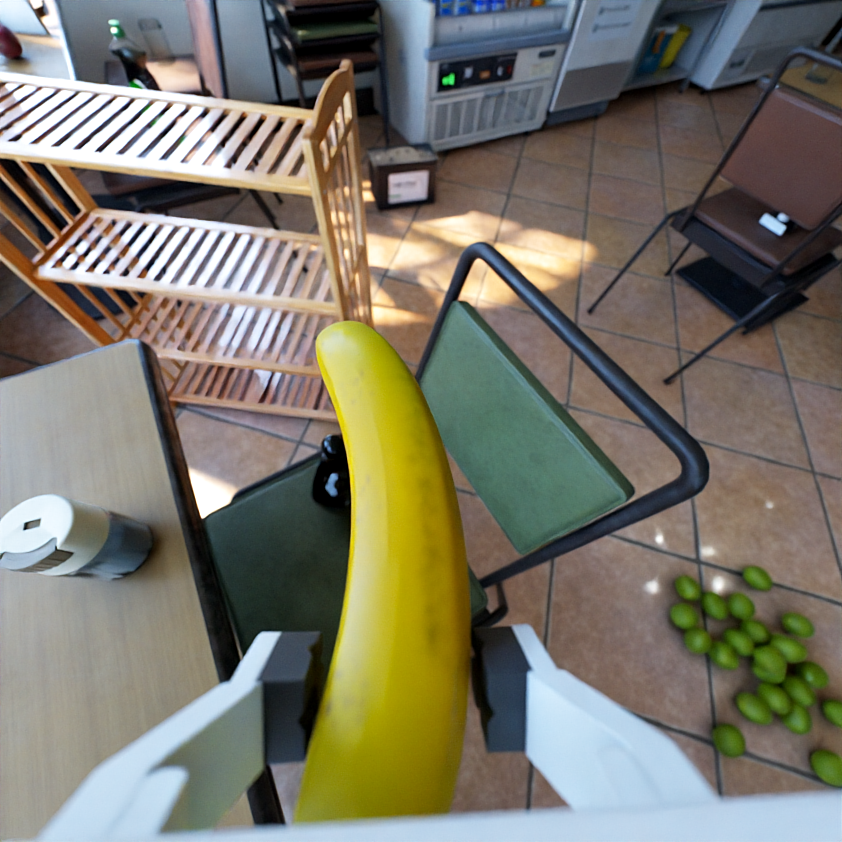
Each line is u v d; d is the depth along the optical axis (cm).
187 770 5.6
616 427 130.7
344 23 158.1
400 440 9.7
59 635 32.6
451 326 46.9
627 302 163.5
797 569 109.6
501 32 180.4
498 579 57.1
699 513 116.5
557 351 146.8
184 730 5.7
